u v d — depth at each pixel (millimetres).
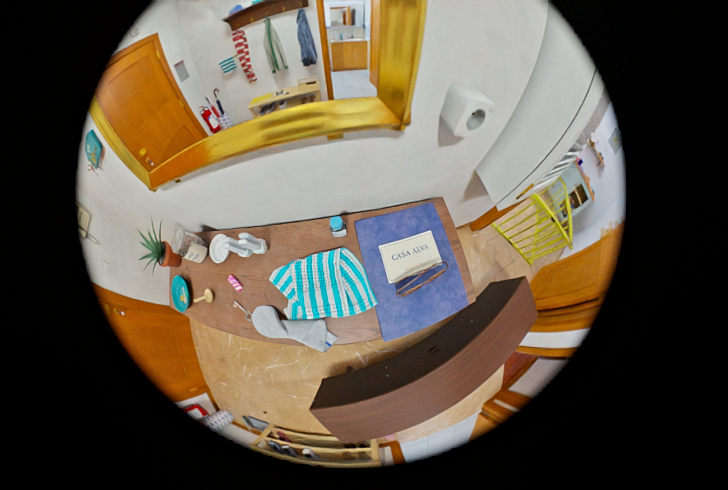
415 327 242
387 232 365
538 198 601
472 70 133
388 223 377
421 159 296
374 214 414
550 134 109
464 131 181
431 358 417
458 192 480
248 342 688
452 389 212
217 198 285
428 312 257
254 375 502
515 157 214
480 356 290
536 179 166
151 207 231
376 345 738
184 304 231
